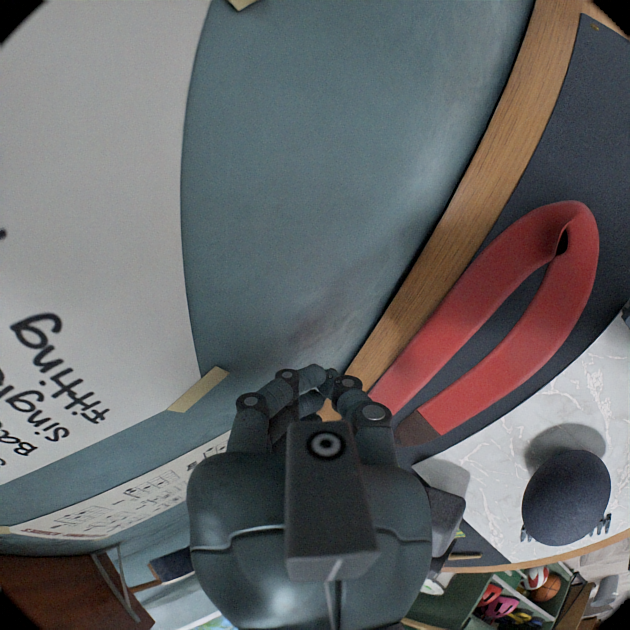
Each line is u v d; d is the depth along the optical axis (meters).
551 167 0.113
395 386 0.306
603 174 0.079
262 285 0.122
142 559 0.657
